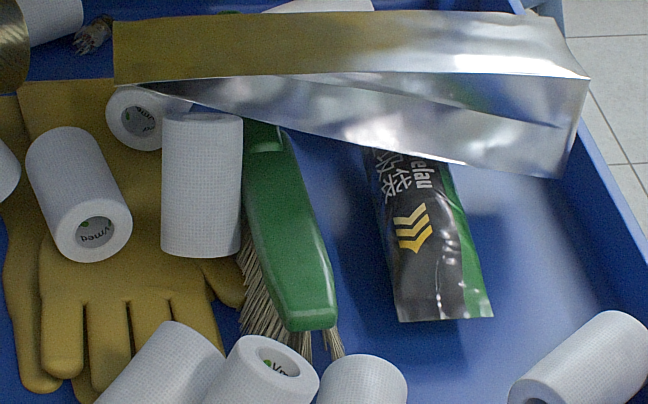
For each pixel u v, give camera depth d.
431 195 0.865
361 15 0.913
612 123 1.971
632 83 2.050
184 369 0.737
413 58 0.860
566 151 0.884
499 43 0.885
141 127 0.946
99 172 0.856
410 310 0.831
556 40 0.904
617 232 0.866
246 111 0.856
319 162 0.974
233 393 0.703
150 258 0.866
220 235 0.838
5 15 0.916
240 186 0.847
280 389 0.697
